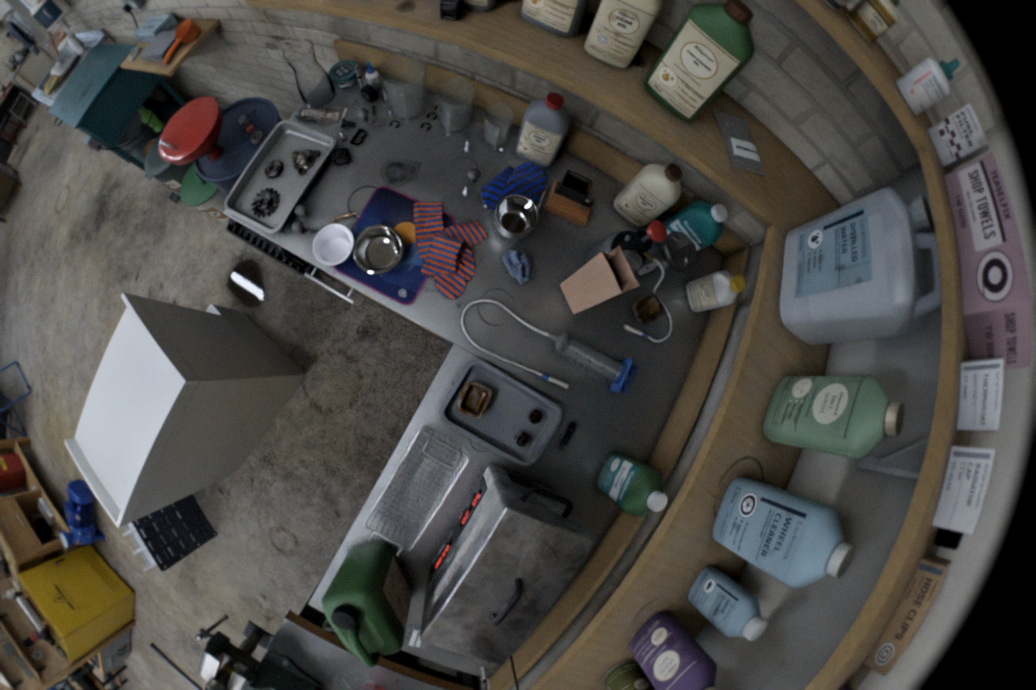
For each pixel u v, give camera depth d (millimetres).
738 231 771
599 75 448
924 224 152
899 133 197
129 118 1201
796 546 222
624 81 448
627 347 826
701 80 349
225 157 1056
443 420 779
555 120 681
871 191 342
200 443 1062
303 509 1615
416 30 471
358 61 884
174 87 1683
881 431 189
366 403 1675
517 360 822
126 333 860
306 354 1697
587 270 672
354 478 1637
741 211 704
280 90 1305
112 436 825
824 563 175
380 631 521
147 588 1508
